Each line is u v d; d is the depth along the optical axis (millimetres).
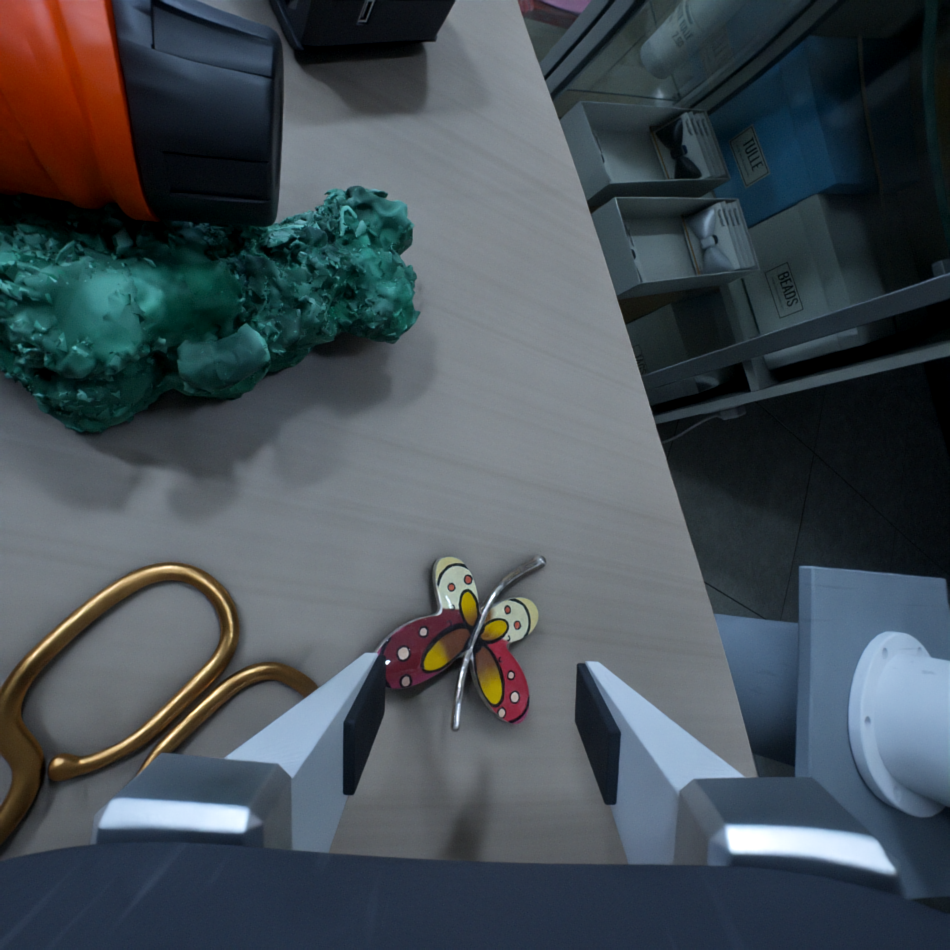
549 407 191
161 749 122
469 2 195
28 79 80
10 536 116
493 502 176
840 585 404
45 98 81
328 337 136
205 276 106
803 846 52
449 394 173
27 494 119
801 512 1765
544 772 174
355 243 137
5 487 117
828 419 1907
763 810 56
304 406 151
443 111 184
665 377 688
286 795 61
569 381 196
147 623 127
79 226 104
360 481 156
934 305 1066
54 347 95
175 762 61
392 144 173
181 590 132
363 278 136
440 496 167
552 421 191
